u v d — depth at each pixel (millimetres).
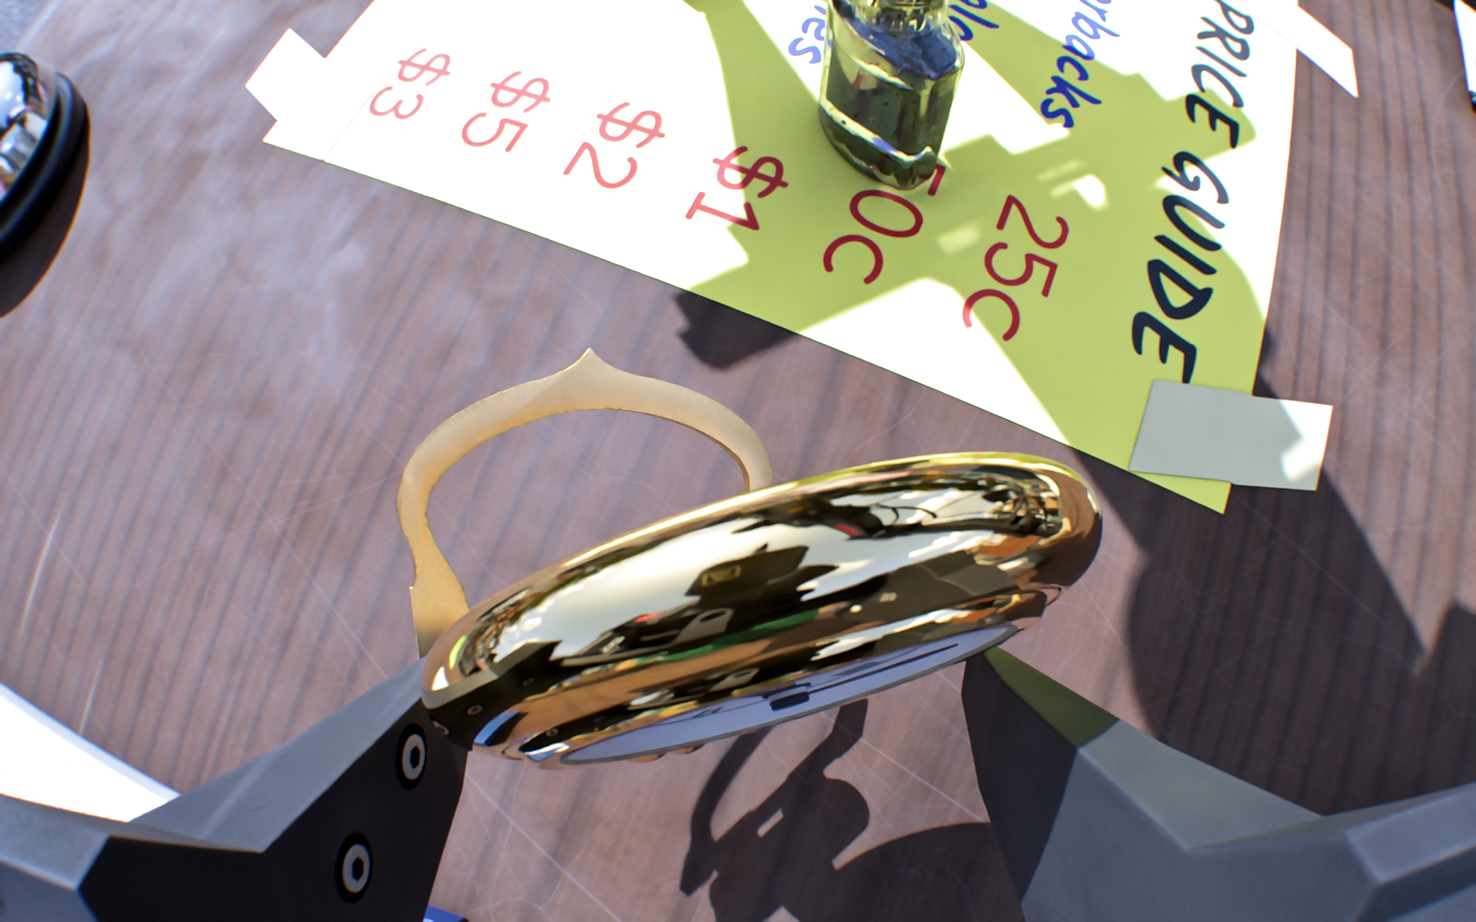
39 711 170
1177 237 213
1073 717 97
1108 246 212
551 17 233
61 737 162
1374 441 198
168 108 228
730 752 177
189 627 181
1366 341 206
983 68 228
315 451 194
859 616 67
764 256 209
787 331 204
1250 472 195
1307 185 221
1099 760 87
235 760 172
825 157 218
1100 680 181
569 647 65
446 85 225
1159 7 239
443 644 74
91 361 201
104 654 178
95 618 180
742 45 229
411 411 197
